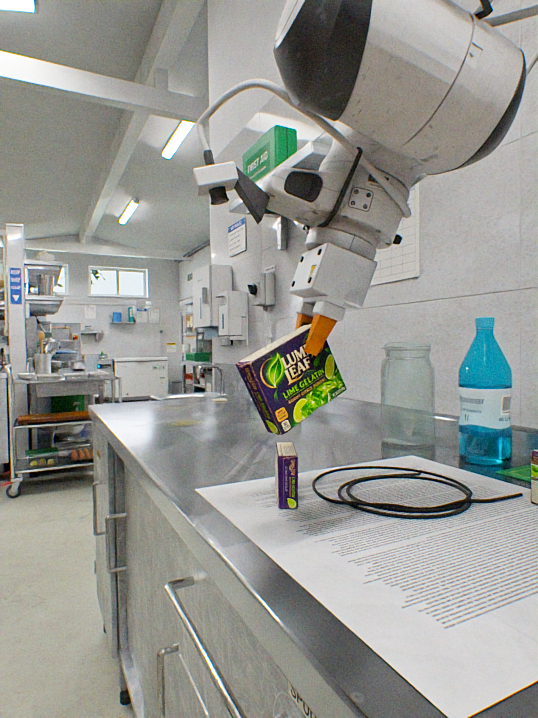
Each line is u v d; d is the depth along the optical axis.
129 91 3.338
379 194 0.394
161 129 4.836
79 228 8.981
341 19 0.278
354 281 0.399
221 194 0.404
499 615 0.372
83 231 8.620
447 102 0.310
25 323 4.011
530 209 0.912
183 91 4.119
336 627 0.360
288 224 1.785
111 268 9.903
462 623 0.362
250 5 2.054
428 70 0.298
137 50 3.609
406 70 0.297
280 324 1.864
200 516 0.599
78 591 2.091
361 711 0.278
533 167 0.905
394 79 0.301
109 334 9.791
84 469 4.187
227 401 1.837
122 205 7.376
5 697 1.461
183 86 4.047
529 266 0.917
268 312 1.957
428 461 0.859
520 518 0.575
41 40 3.267
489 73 0.305
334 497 0.664
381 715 0.274
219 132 2.433
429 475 0.768
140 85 3.372
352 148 0.379
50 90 3.157
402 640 0.342
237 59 2.198
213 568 0.506
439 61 0.297
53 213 7.608
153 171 5.902
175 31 3.039
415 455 0.910
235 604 0.450
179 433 1.174
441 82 0.303
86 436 4.700
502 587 0.414
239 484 0.732
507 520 0.569
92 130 4.846
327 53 0.289
